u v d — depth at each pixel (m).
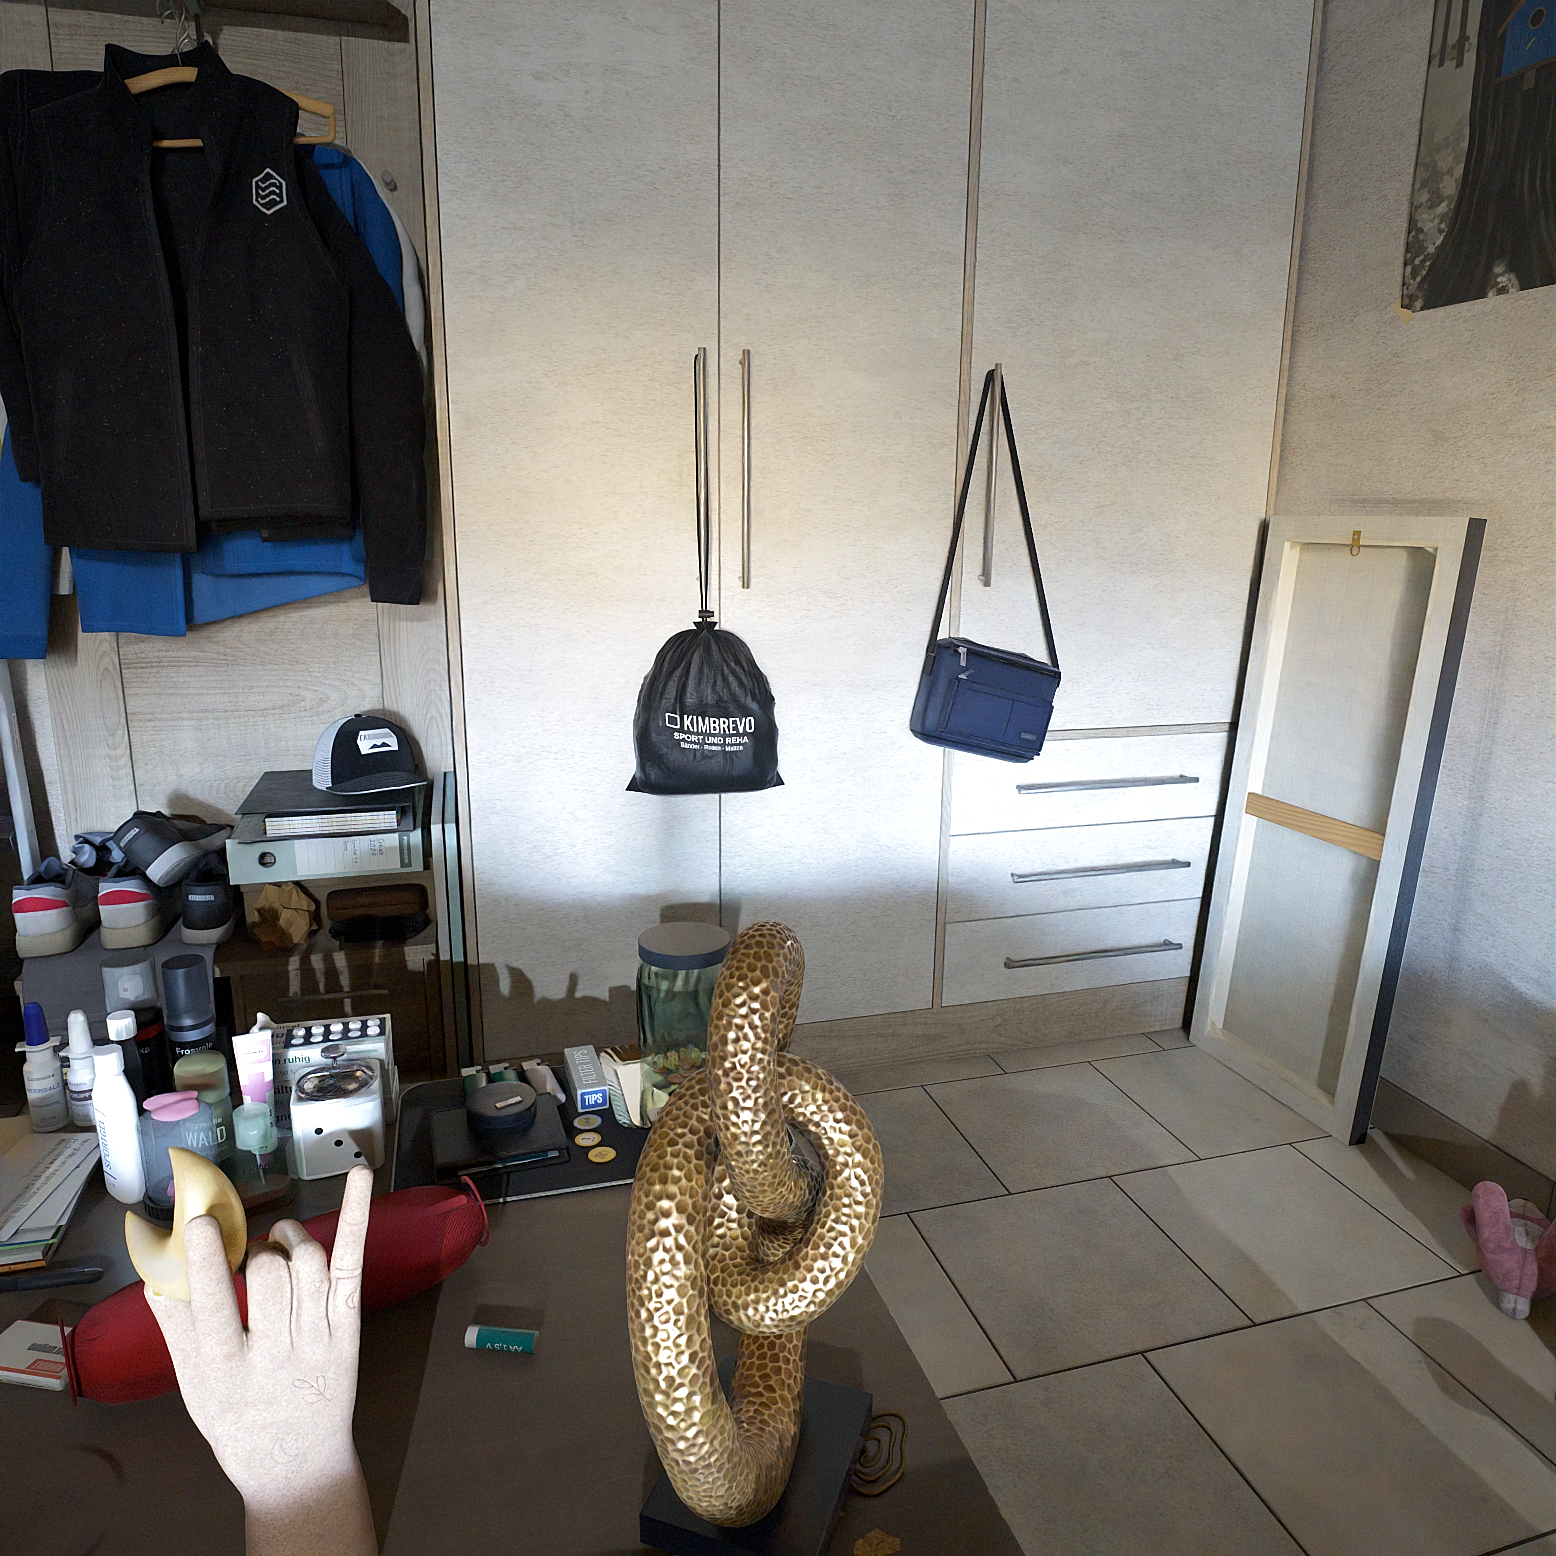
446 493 1.620
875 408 1.771
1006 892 2.041
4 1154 0.925
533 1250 0.850
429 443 2.000
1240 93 1.825
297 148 1.792
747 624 1.791
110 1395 0.674
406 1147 0.980
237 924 2.032
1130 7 1.742
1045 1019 2.130
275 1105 0.991
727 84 1.602
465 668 1.683
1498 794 1.616
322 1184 0.930
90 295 1.629
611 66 1.554
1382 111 1.741
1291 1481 1.168
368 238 1.842
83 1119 0.977
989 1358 1.344
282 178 1.681
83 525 1.701
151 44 1.817
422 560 1.936
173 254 1.711
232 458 1.724
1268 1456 1.200
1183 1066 2.074
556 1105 1.051
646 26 1.555
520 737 1.729
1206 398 1.932
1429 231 1.668
